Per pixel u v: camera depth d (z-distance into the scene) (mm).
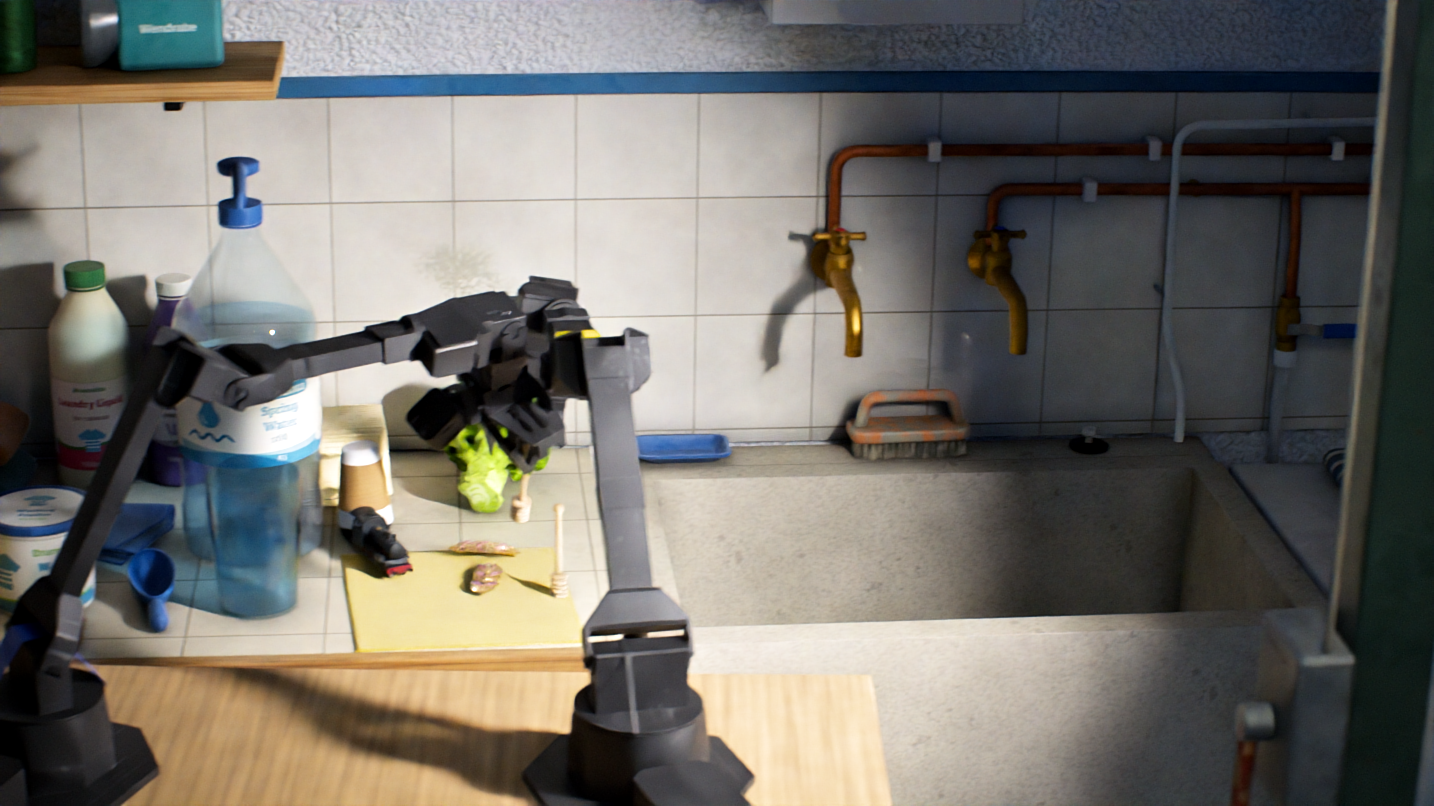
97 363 3189
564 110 3278
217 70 3054
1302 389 3518
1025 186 3360
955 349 3444
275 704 2644
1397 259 1697
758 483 3349
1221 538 3286
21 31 3020
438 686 2691
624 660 2445
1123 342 3466
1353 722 1810
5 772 2377
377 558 3026
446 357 2551
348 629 2897
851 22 3147
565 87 3266
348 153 3266
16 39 3018
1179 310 3460
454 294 3343
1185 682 2968
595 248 3343
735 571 3385
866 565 3402
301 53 3229
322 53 3232
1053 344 3456
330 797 2466
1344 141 3376
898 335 3428
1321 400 3527
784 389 3436
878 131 3332
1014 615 3449
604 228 3336
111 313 3200
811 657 2904
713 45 3284
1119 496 3410
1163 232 3420
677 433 3440
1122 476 3402
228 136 3241
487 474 3186
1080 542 3426
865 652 2909
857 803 2478
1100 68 3349
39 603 2441
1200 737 2995
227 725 2598
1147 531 3431
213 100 3005
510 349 2617
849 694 2694
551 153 3295
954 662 2925
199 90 2999
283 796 2465
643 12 3260
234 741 2566
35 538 2857
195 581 3007
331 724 2606
